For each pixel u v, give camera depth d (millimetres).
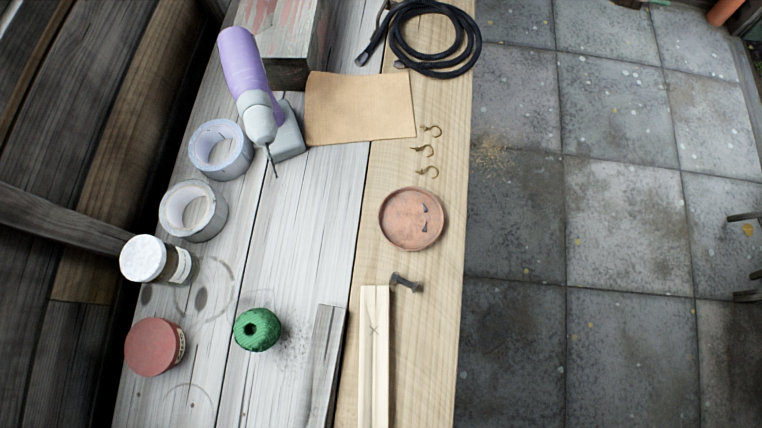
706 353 1361
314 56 656
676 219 1518
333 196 640
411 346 571
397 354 568
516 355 1372
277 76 655
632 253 1478
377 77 703
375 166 655
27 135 404
